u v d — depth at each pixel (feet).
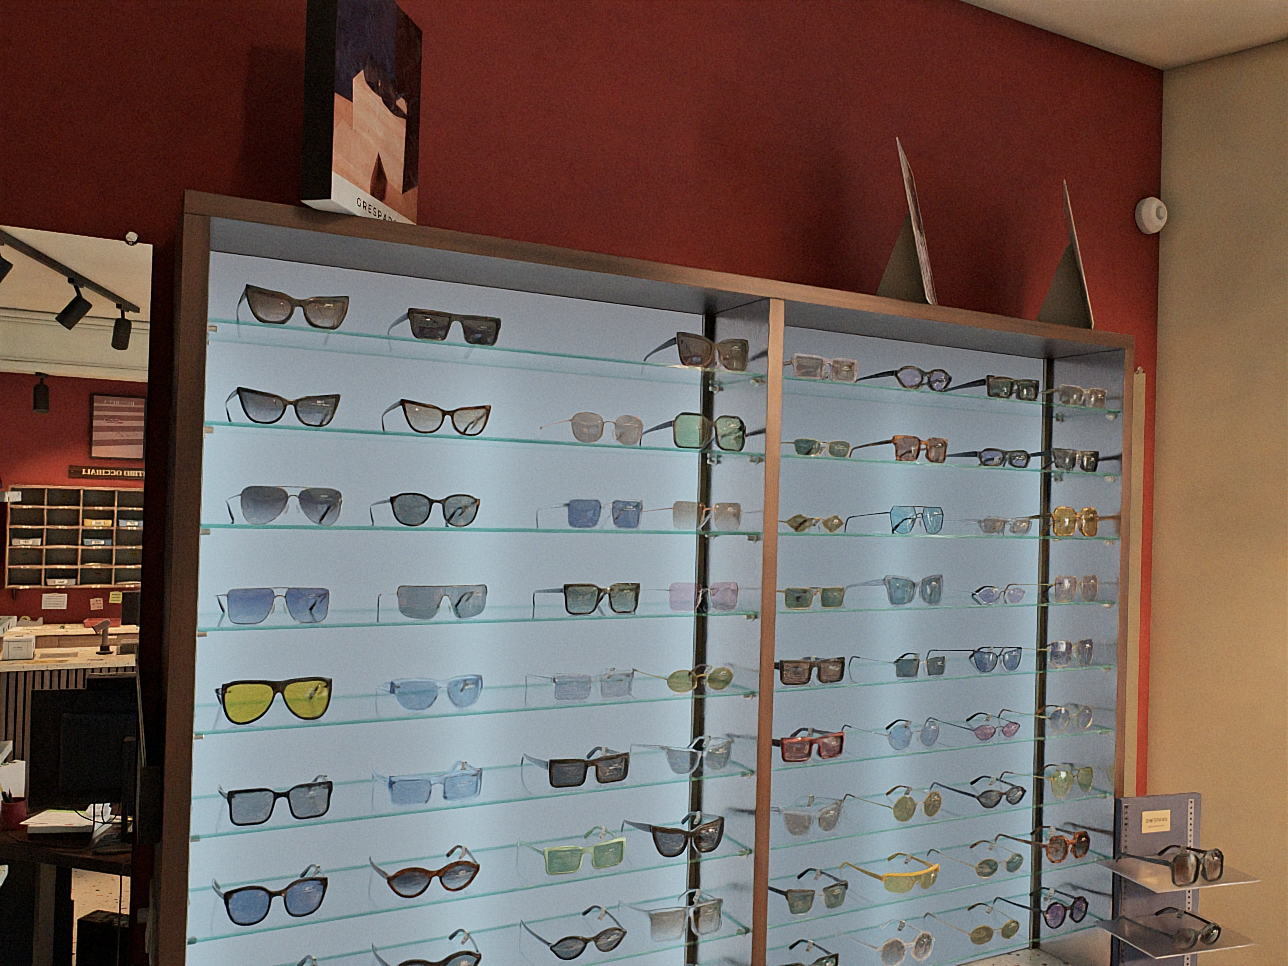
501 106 5.561
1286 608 7.446
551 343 5.573
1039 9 7.225
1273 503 7.524
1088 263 7.752
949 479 6.936
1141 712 8.057
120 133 4.701
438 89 5.398
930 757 6.866
